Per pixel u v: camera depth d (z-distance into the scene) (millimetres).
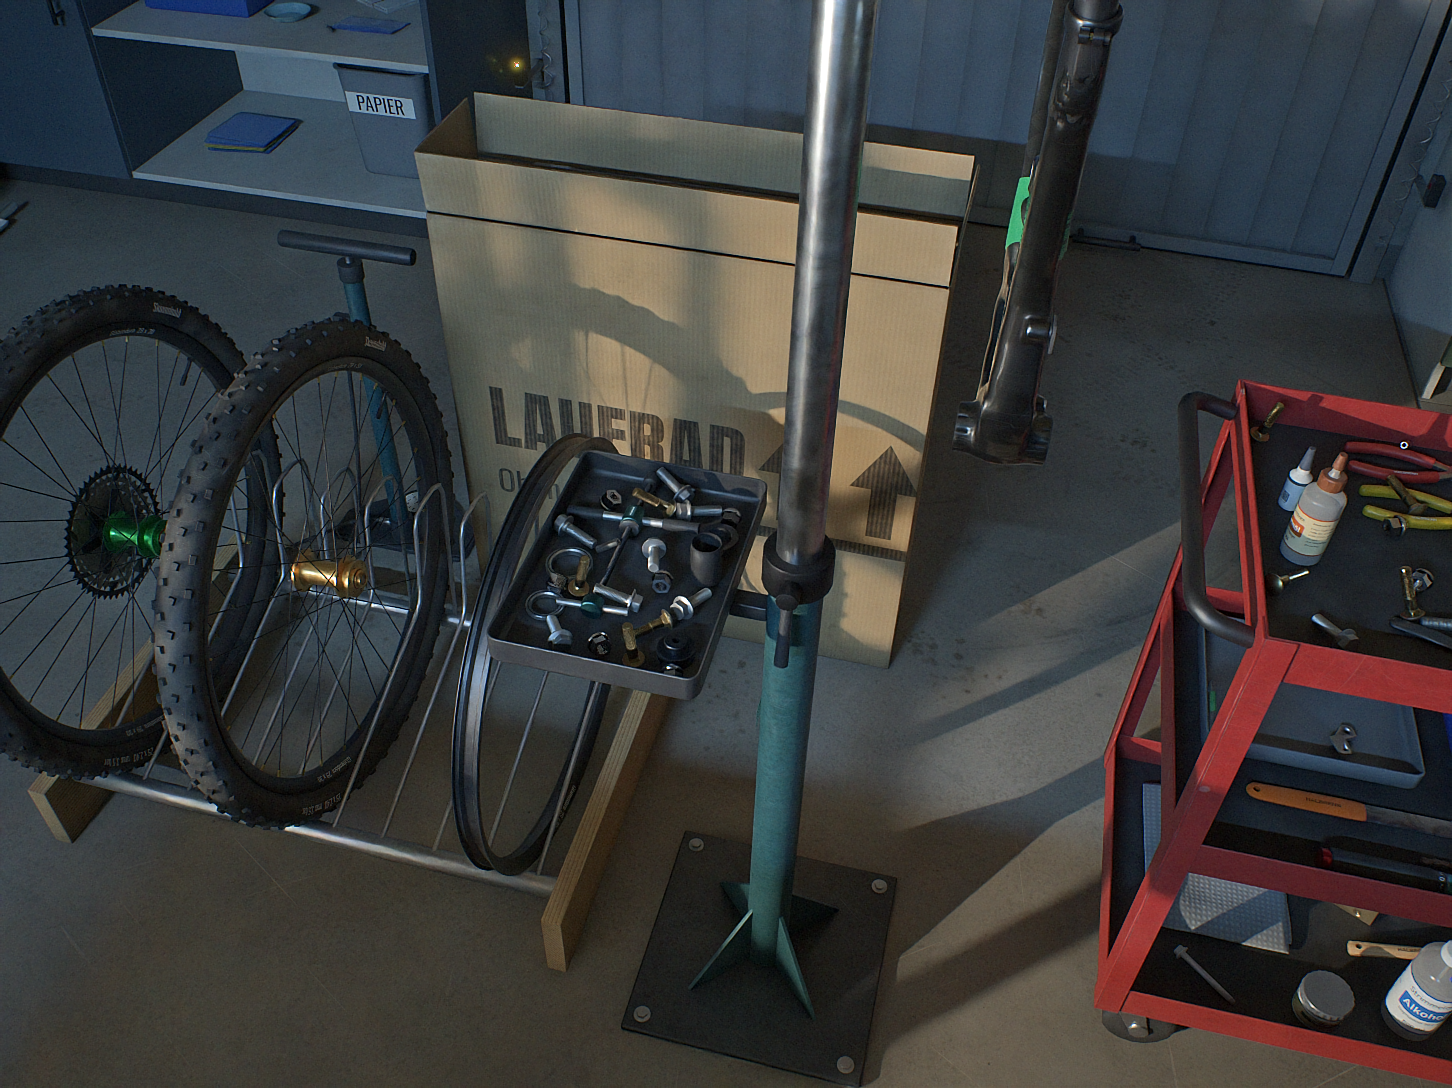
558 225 1804
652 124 1886
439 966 1800
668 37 3361
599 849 1859
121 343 2959
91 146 3337
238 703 2153
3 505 2519
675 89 3454
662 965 1800
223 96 3710
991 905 1896
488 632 1260
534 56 3516
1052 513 2576
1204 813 1338
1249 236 3318
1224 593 1685
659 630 1311
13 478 2583
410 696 2066
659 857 1946
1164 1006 1604
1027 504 2596
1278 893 1753
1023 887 1920
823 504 1226
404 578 2391
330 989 1769
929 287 1724
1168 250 3389
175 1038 1708
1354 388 2940
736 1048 1710
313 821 1843
